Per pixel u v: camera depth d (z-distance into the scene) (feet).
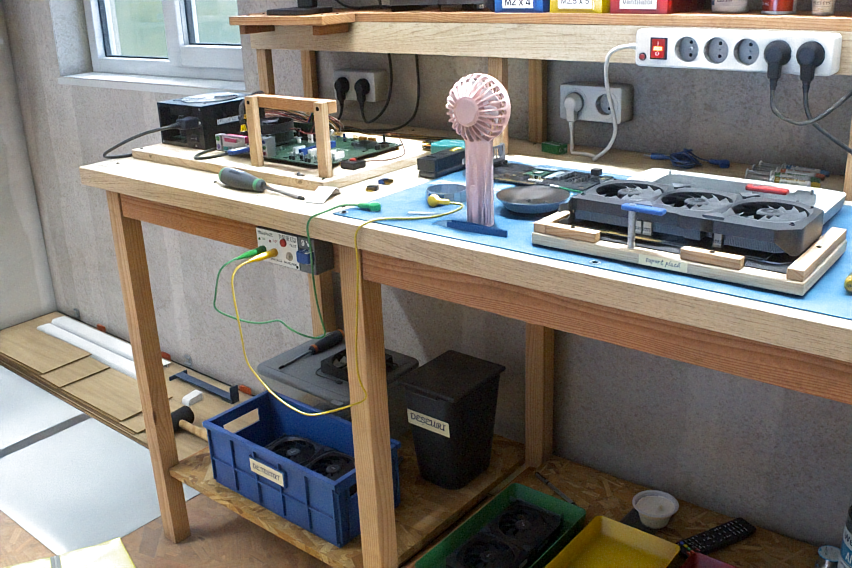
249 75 7.402
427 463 5.945
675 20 4.319
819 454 5.049
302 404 6.151
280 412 6.331
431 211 4.133
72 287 10.718
